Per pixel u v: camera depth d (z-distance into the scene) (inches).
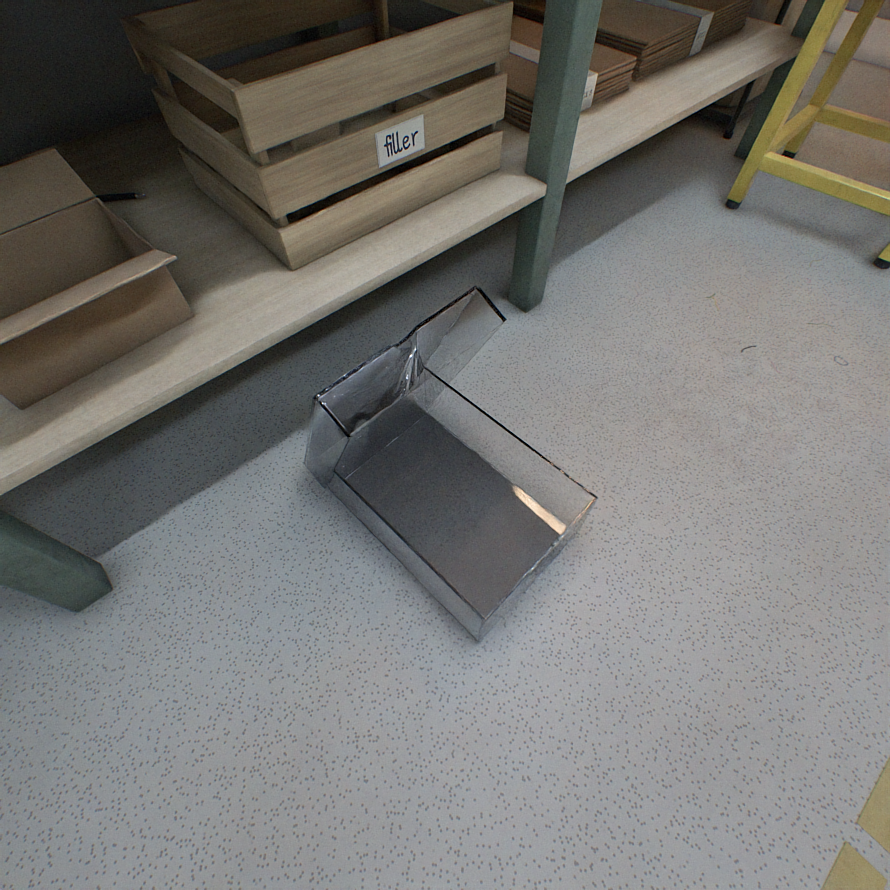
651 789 22.11
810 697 24.13
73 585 25.29
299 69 20.43
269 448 33.06
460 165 29.77
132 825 21.60
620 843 21.04
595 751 22.97
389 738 23.37
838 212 48.20
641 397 35.18
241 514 30.26
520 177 31.78
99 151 34.51
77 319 20.60
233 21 27.48
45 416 20.98
